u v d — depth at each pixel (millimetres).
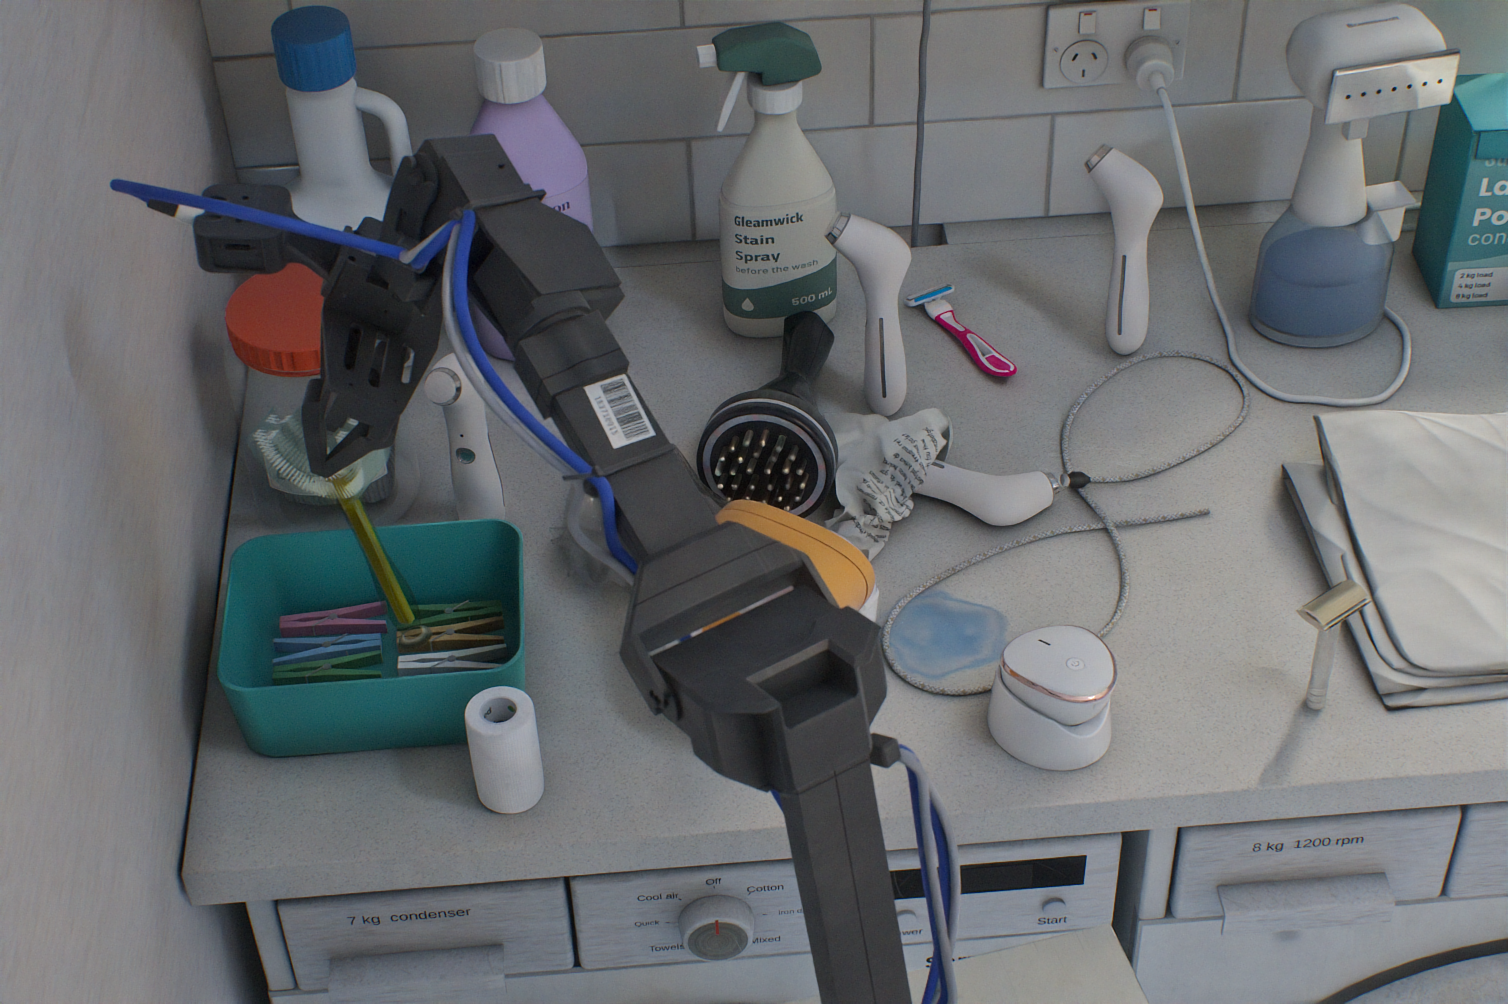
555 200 1755
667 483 1135
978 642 1605
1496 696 1551
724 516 1529
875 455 1703
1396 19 1680
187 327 1643
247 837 1492
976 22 1850
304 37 1671
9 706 1132
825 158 1924
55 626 1229
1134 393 1803
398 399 1220
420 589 1634
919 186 1902
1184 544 1674
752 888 1583
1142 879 1630
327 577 1621
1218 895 1619
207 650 1629
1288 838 1593
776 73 1722
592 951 1615
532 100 1718
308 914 1563
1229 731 1537
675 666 1087
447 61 1835
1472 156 1774
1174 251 1942
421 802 1510
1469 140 1770
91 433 1339
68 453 1283
